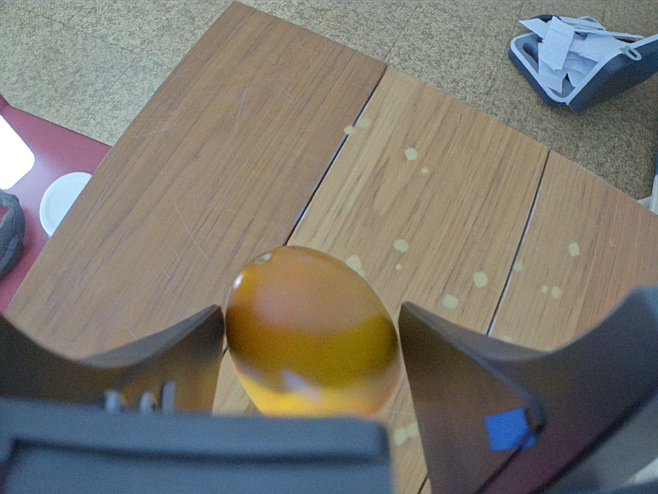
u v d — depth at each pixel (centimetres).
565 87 123.6
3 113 60.8
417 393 13.4
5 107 61.1
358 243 28.6
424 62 127.3
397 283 28.0
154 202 28.1
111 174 28.4
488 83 127.5
